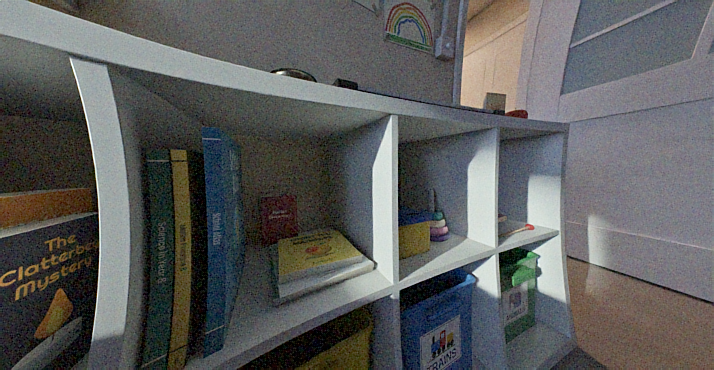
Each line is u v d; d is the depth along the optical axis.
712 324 0.870
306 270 0.343
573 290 0.941
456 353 0.508
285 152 0.614
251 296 0.331
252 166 0.572
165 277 0.220
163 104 0.262
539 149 0.680
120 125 0.190
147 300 0.224
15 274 0.206
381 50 0.770
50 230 0.225
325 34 0.661
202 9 0.516
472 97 2.270
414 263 0.421
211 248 0.235
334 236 0.493
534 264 0.677
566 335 0.678
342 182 0.556
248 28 0.559
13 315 0.209
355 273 0.363
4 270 0.200
